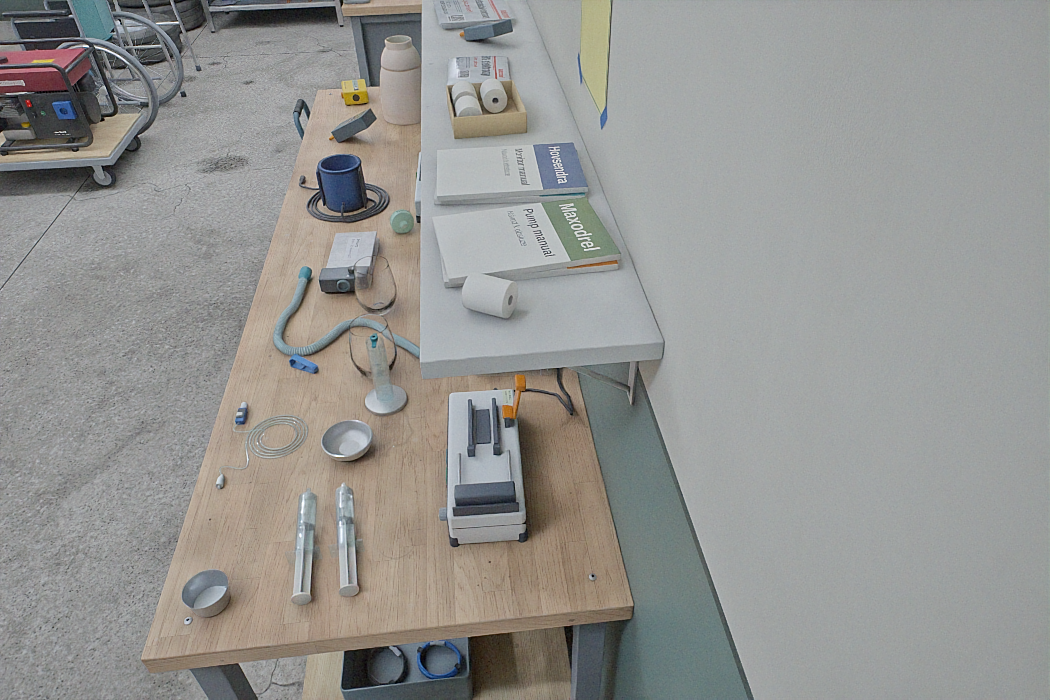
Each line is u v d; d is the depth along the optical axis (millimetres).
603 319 801
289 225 1931
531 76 1393
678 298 707
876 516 381
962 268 300
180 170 4192
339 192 1937
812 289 430
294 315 1623
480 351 763
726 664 655
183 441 2542
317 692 1678
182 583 1105
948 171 303
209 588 1095
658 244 764
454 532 1122
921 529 343
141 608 2050
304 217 1963
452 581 1097
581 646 1182
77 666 1925
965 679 321
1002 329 280
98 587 2104
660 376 802
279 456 1299
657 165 743
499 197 1003
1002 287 278
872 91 353
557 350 762
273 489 1241
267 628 1045
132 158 4326
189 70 5501
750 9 486
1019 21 260
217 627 1048
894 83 335
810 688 481
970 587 312
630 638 1118
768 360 503
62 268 3414
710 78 571
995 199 278
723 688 670
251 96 5068
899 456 356
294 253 1823
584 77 1102
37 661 1938
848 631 422
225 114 4826
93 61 4291
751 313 527
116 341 2982
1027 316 267
